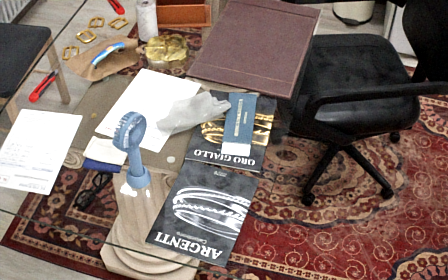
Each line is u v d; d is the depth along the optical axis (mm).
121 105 1669
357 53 2167
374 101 1999
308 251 2192
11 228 2239
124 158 1522
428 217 2295
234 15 1967
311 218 2297
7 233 2222
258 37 1883
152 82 1736
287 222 2284
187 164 1512
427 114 2706
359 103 1991
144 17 1785
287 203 2348
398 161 2502
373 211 2319
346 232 2250
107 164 1500
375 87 1808
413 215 2303
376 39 2246
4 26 2395
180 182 1471
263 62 1796
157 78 1748
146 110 1656
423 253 2176
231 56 1815
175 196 1441
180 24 1925
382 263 2150
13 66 2208
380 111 1977
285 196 2372
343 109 1973
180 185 1464
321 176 2444
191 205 1422
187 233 1366
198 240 1353
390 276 2110
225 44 1856
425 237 2228
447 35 1847
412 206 2334
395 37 2902
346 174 2452
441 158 2515
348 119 1966
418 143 2576
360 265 2146
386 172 2460
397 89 1804
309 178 2315
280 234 2246
